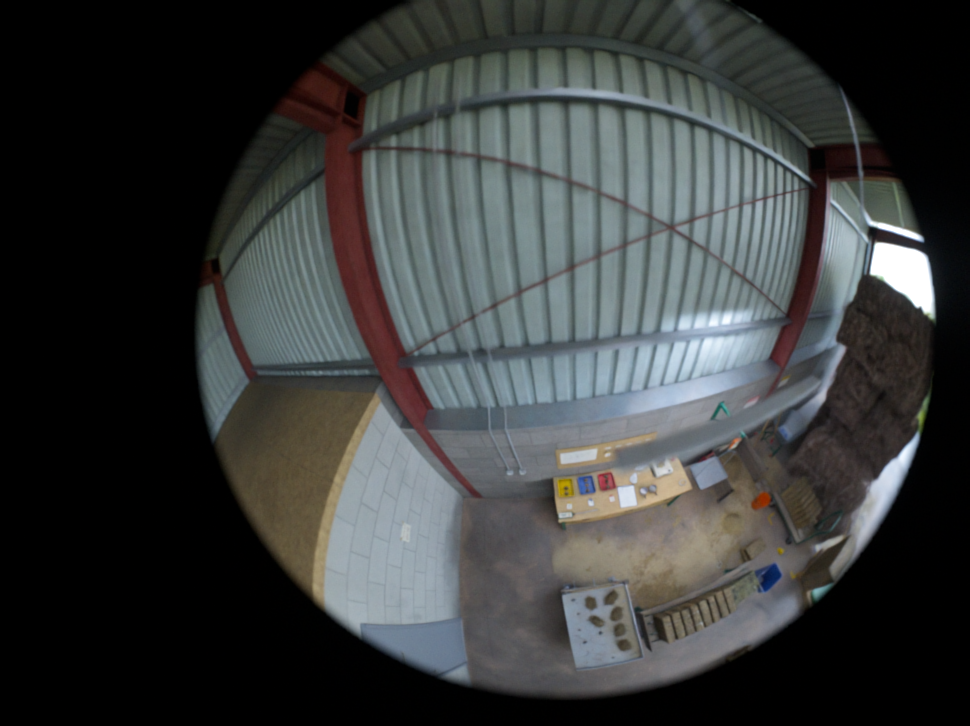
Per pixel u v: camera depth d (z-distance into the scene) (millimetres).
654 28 430
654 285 1804
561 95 924
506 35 577
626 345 1954
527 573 1956
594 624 920
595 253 1652
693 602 950
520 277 1642
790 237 1649
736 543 1803
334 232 930
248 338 1167
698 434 804
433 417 2119
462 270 1582
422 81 711
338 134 558
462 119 977
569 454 2382
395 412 1934
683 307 1950
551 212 1431
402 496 1574
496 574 1889
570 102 1013
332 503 685
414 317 1669
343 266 1068
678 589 1455
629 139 1189
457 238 1455
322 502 617
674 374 2438
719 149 1203
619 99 946
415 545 1357
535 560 2156
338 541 525
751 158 1241
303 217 940
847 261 1908
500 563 2063
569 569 2029
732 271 1834
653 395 2343
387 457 1585
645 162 1314
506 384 2170
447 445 2127
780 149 1100
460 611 1179
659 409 2196
